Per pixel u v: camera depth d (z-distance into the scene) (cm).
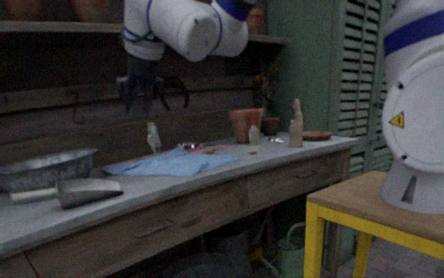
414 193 55.4
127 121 97.2
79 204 55.8
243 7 55.0
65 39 67.1
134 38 57.1
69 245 54.0
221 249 130.7
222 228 141.6
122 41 64.3
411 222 52.2
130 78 66.1
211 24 51.7
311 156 92.8
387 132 37.6
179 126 109.3
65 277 55.8
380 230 56.9
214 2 55.6
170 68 99.1
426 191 54.1
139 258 66.9
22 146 76.6
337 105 115.3
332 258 140.5
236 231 144.4
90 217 52.8
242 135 105.4
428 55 30.8
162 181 66.7
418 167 37.8
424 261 187.2
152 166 79.2
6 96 69.4
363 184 73.8
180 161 75.9
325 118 119.7
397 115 35.8
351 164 142.3
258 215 167.1
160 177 70.5
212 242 131.3
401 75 33.4
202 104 114.2
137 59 61.8
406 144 37.1
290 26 110.4
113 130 93.0
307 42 108.6
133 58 61.8
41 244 50.1
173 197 64.3
